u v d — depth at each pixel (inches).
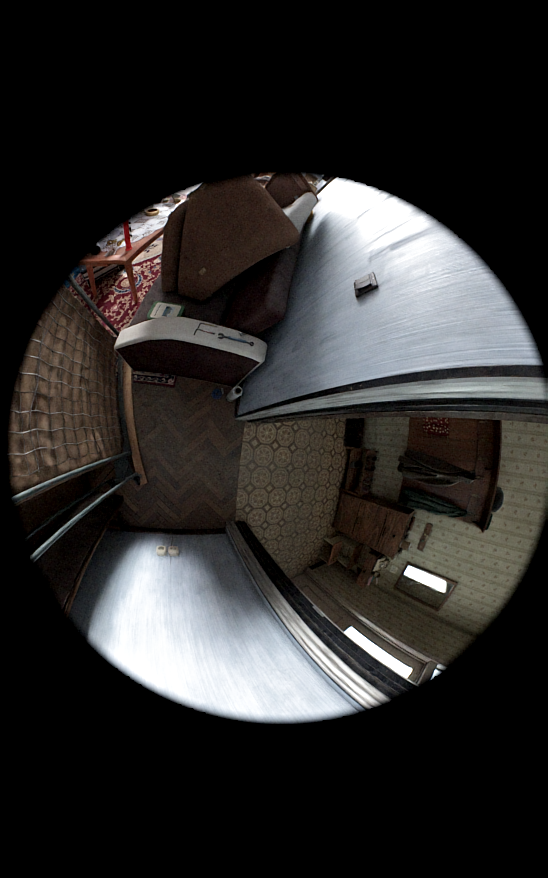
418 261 5.11
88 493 18.61
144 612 12.14
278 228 9.13
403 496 56.25
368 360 12.02
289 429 60.29
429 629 20.63
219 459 48.04
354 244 10.71
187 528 43.48
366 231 8.12
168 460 39.82
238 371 33.65
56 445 8.44
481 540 23.61
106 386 21.89
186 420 41.71
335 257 14.50
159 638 8.97
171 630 11.44
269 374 30.33
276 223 8.29
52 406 7.35
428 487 48.78
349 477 76.41
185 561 29.82
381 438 72.26
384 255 7.78
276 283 18.23
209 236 9.40
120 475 31.22
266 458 56.49
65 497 14.64
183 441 41.83
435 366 7.02
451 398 8.24
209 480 46.83
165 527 39.54
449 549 34.19
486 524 20.86
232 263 15.65
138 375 31.91
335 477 76.97
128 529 31.14
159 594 17.56
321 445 69.64
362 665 7.27
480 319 3.13
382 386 10.89
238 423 50.18
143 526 35.52
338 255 13.87
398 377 9.64
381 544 54.13
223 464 48.83
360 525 65.49
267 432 55.76
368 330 11.73
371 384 11.82
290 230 9.48
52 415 7.50
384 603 43.70
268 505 58.65
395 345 9.58
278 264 17.95
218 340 22.48
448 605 23.13
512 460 18.41
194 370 33.29
